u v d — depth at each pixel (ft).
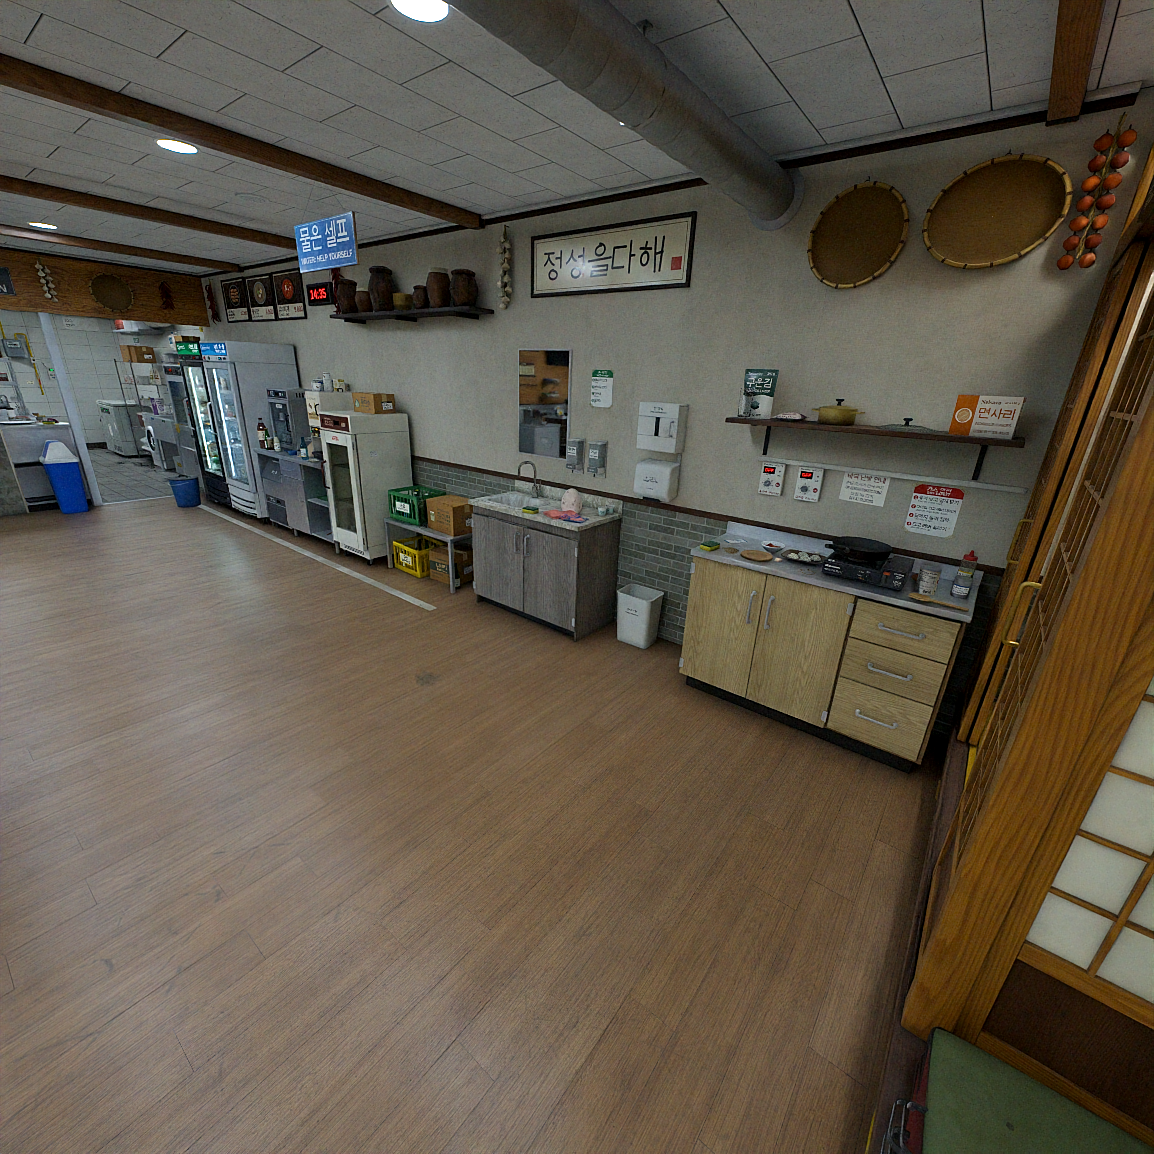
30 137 8.764
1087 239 6.494
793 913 5.960
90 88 6.943
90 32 5.860
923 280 7.689
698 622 9.632
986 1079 3.314
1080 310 6.805
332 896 5.927
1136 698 2.792
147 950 5.308
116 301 20.115
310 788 7.429
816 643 8.398
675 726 9.101
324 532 17.459
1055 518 6.167
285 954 5.325
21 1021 4.701
